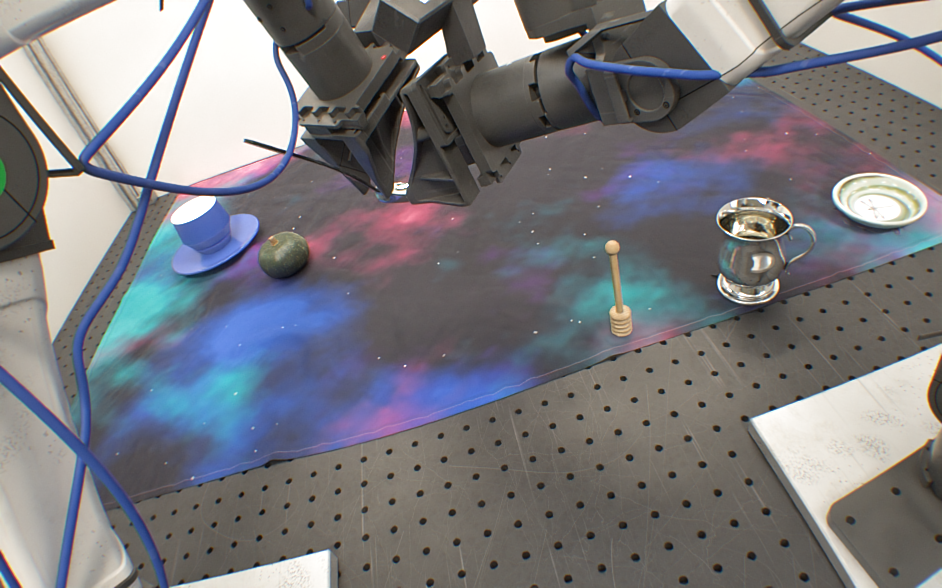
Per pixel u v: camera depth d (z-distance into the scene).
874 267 0.497
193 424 0.577
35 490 0.226
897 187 0.548
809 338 0.460
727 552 0.350
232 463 0.521
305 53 0.399
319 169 1.010
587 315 0.551
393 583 0.394
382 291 0.671
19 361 0.220
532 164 0.816
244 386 0.603
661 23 0.265
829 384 0.422
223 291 0.770
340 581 0.405
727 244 0.482
